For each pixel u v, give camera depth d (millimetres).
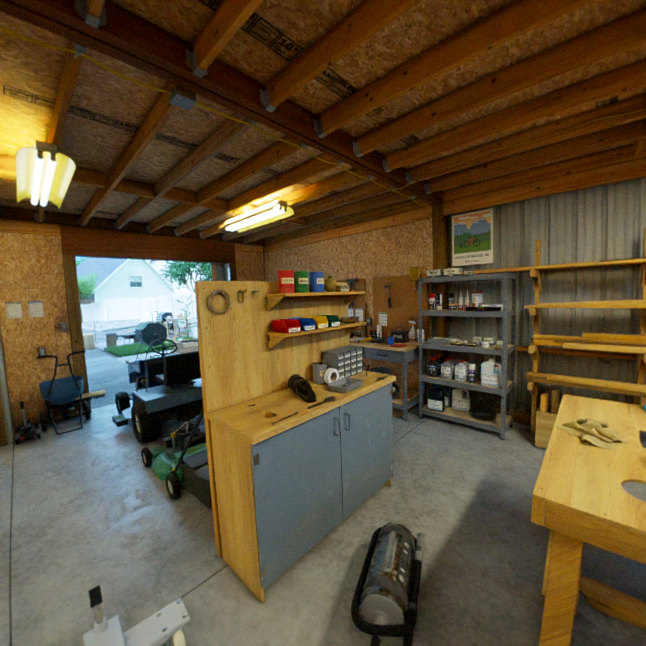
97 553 1721
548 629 1008
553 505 903
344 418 1817
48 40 1252
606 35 1265
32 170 2105
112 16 1111
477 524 1868
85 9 1030
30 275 3551
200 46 1294
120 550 1746
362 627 1124
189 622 1329
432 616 1324
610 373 2739
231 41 1345
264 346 1866
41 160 1855
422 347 3459
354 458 1906
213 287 1608
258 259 6020
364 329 4493
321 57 1347
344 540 1797
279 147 2266
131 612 1372
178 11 1176
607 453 1142
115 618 1164
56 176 2229
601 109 1891
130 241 4350
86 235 3956
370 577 1300
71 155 2300
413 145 2390
